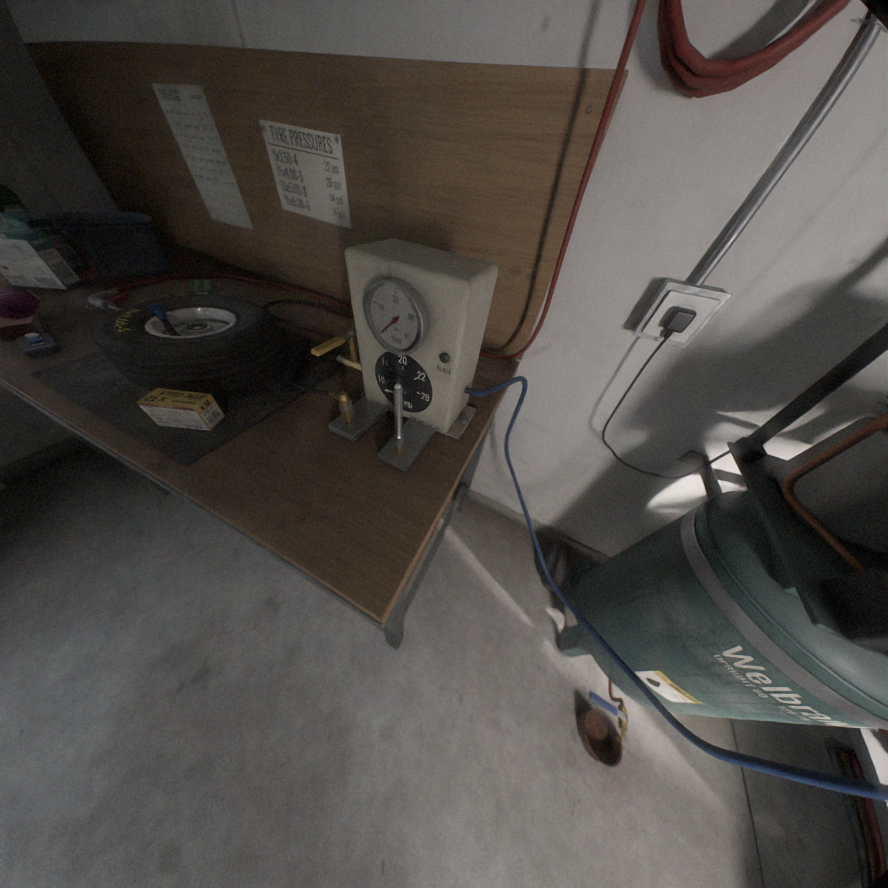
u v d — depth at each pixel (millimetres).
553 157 499
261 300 855
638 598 658
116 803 695
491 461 1129
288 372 596
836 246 440
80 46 782
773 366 560
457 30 477
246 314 559
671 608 578
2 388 1109
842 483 396
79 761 733
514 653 969
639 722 888
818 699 423
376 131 595
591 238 559
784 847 750
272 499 386
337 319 823
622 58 349
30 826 658
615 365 684
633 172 483
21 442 1203
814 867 728
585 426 828
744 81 373
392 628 619
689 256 515
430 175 598
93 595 975
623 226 528
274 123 679
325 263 863
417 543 361
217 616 961
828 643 395
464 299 325
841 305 474
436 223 649
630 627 680
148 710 803
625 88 436
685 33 337
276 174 756
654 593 617
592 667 969
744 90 394
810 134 382
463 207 605
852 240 430
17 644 874
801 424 598
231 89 677
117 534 1118
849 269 448
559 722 866
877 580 319
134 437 438
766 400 599
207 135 779
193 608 972
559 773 796
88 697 811
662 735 875
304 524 365
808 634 406
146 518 1171
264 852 668
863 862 674
